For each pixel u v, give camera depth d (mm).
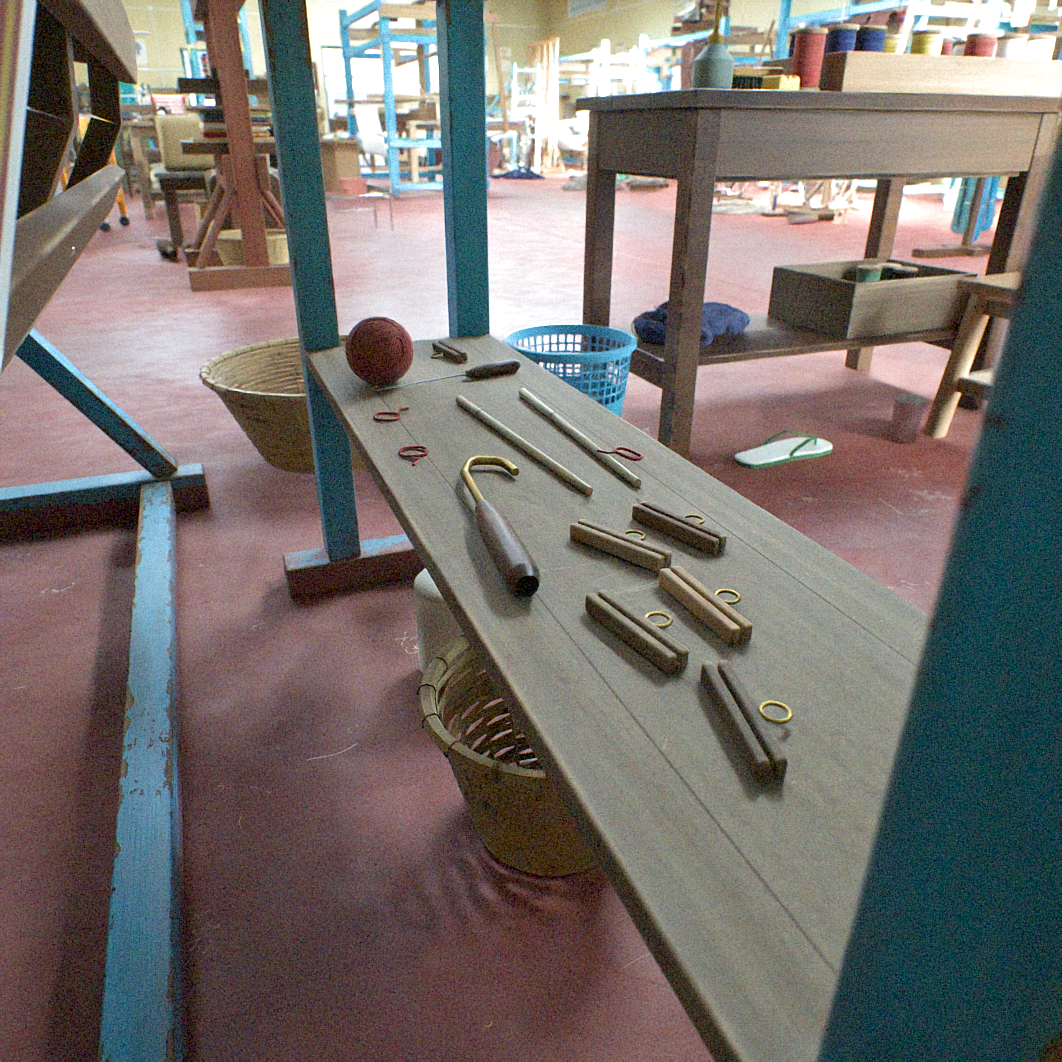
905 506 1565
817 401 2170
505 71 17707
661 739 402
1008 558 141
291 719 995
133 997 609
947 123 1721
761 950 299
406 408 870
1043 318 128
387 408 878
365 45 8350
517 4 17262
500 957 710
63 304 3332
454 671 838
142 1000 607
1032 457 134
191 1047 640
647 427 1976
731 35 10974
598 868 796
